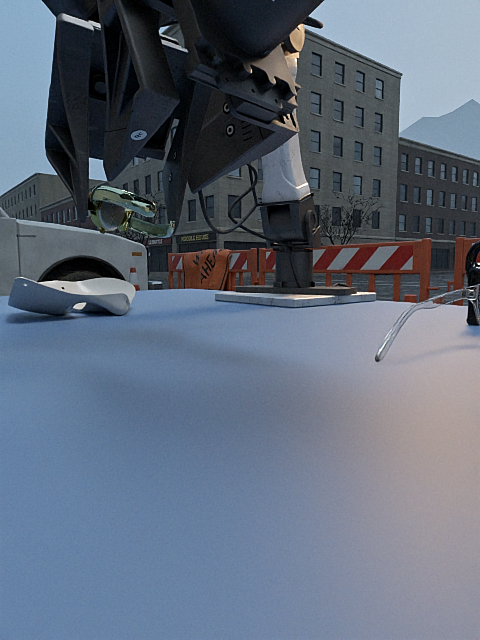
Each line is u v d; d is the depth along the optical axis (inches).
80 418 6.86
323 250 122.89
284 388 8.47
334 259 120.07
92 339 14.35
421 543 3.75
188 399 7.80
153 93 8.29
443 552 3.63
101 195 11.73
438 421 6.65
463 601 3.11
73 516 4.18
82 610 3.05
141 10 8.76
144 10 8.83
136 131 9.21
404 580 3.31
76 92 11.80
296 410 7.17
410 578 3.33
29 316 21.20
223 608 3.05
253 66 9.33
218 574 3.38
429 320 18.80
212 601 3.11
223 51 8.65
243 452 5.57
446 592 3.20
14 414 7.08
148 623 2.93
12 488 4.72
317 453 5.53
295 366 10.32
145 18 8.77
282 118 10.96
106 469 5.13
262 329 16.39
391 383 8.79
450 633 2.85
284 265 28.56
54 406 7.47
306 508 4.28
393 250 105.80
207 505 4.34
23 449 5.72
